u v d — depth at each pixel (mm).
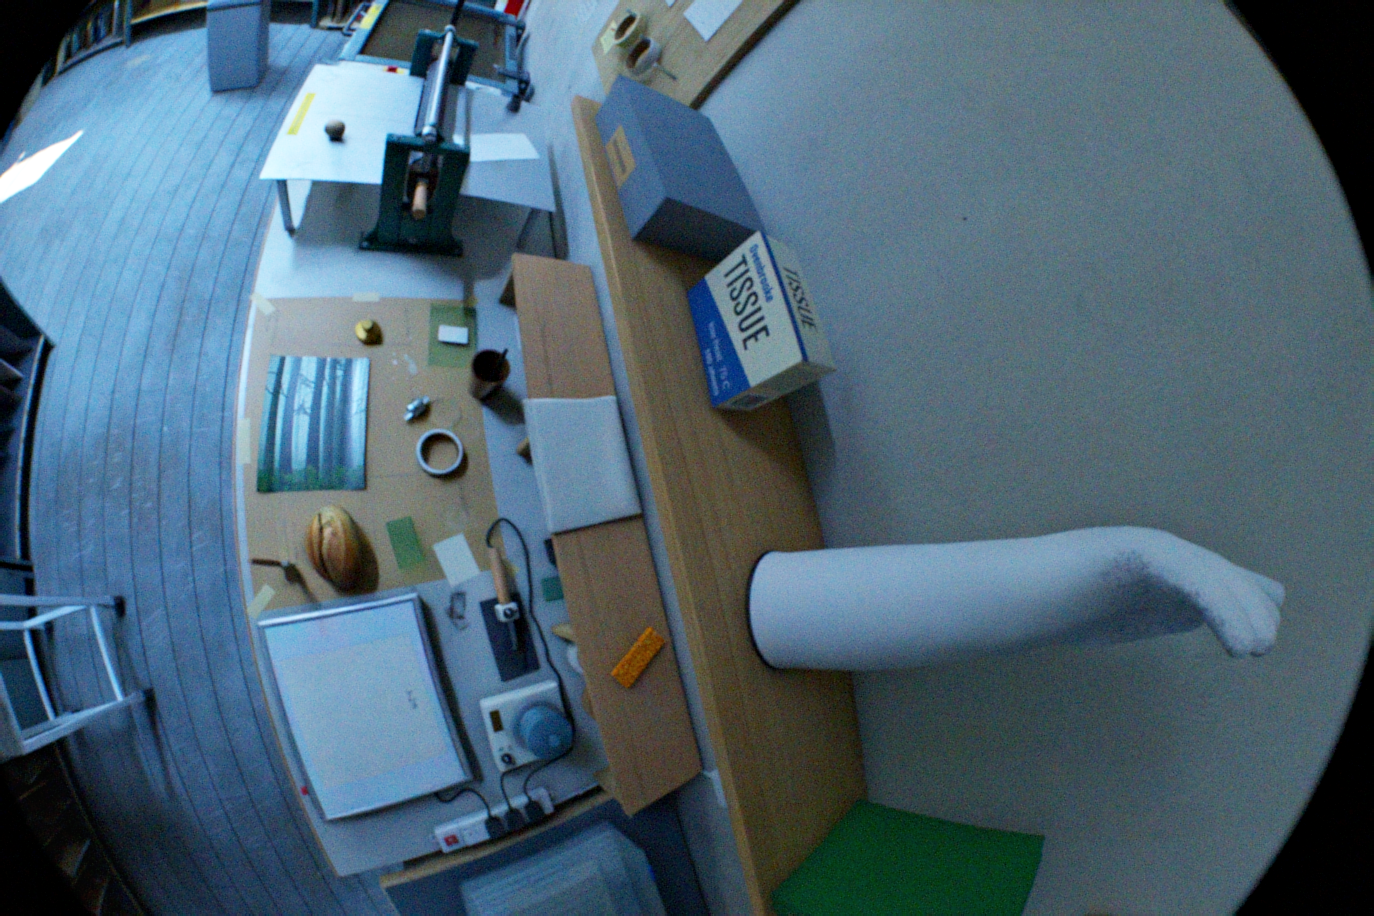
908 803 368
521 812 601
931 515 368
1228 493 136
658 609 753
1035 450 281
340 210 707
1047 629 174
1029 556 186
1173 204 138
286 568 528
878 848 307
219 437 1021
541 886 516
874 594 268
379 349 720
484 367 825
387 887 420
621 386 832
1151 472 195
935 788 343
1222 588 79
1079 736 224
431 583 679
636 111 384
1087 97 164
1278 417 91
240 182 1135
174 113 815
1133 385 203
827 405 461
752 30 421
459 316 844
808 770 366
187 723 683
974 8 205
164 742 590
